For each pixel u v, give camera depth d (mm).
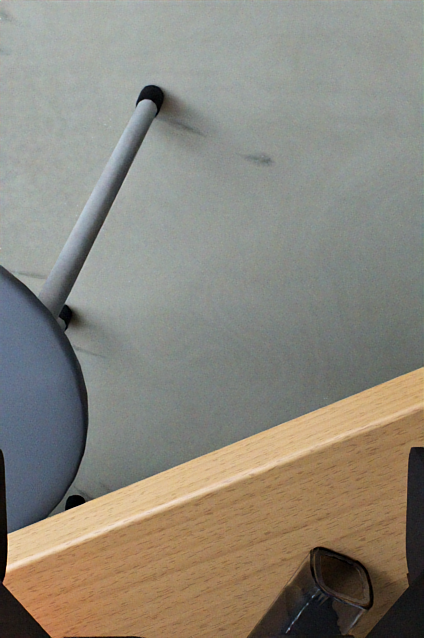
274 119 1175
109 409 1369
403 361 1334
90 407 1367
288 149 1192
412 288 1282
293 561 483
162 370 1339
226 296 1286
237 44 1133
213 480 465
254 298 1288
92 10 1114
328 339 1318
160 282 1276
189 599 494
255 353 1327
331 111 1171
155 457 1408
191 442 1396
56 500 863
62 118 1173
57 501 864
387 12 1117
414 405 442
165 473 484
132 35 1127
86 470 1418
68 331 1310
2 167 1201
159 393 1357
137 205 1226
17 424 819
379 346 1323
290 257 1260
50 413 814
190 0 1109
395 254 1259
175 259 1261
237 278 1274
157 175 1207
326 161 1200
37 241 1248
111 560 482
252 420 1379
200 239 1248
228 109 1169
